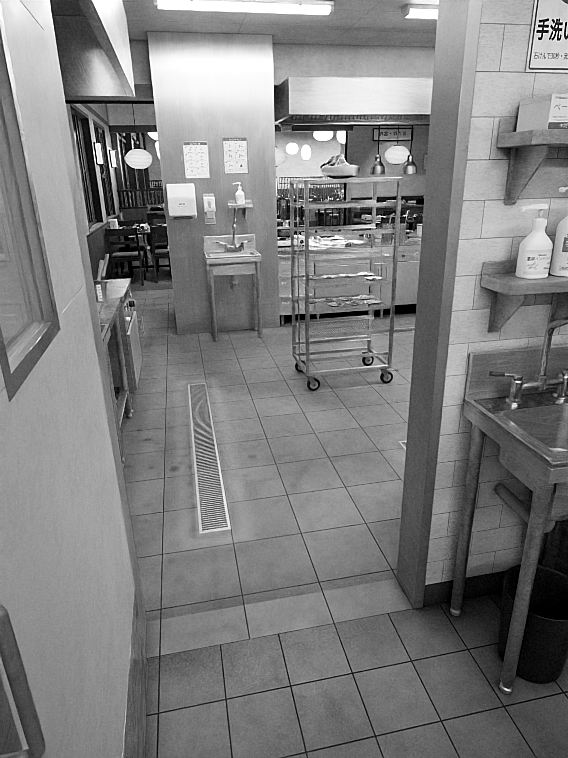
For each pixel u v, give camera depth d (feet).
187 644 5.688
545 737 4.671
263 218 16.279
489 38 4.038
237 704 5.028
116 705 3.502
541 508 4.267
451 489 5.569
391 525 7.538
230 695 5.117
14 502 1.928
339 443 9.877
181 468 9.149
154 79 14.362
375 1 11.965
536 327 5.063
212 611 6.114
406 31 14.548
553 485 4.193
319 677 5.279
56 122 3.415
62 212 3.322
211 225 16.036
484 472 5.579
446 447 5.356
